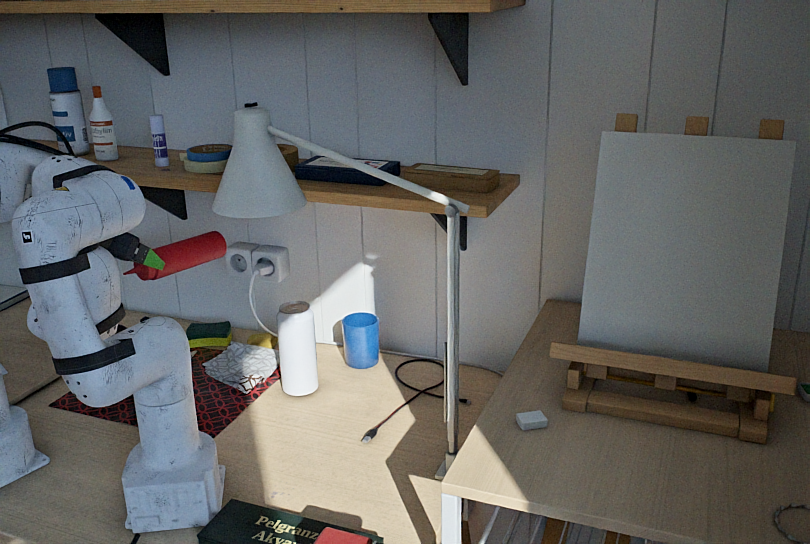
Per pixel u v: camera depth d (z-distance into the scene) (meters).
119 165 1.519
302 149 1.536
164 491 1.078
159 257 1.364
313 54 1.460
